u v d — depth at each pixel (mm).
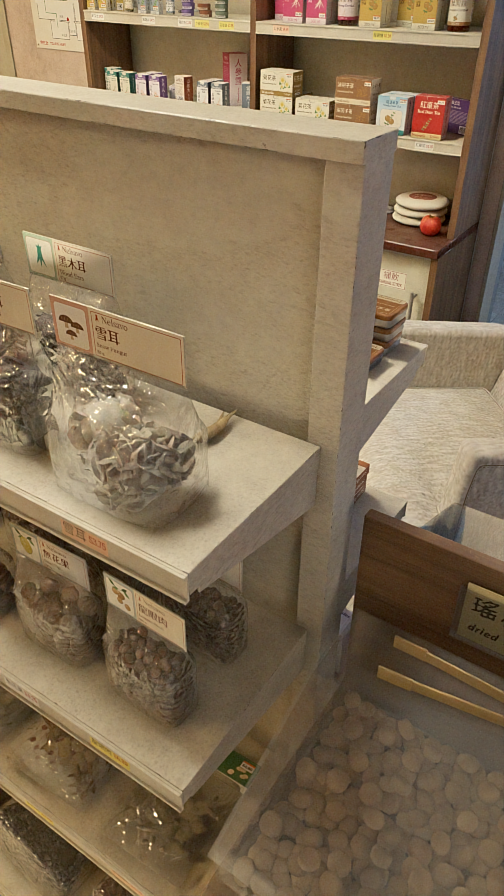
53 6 3130
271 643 939
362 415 807
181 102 743
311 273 713
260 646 935
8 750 1160
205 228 761
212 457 770
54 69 3296
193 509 698
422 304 2420
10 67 3426
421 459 1724
